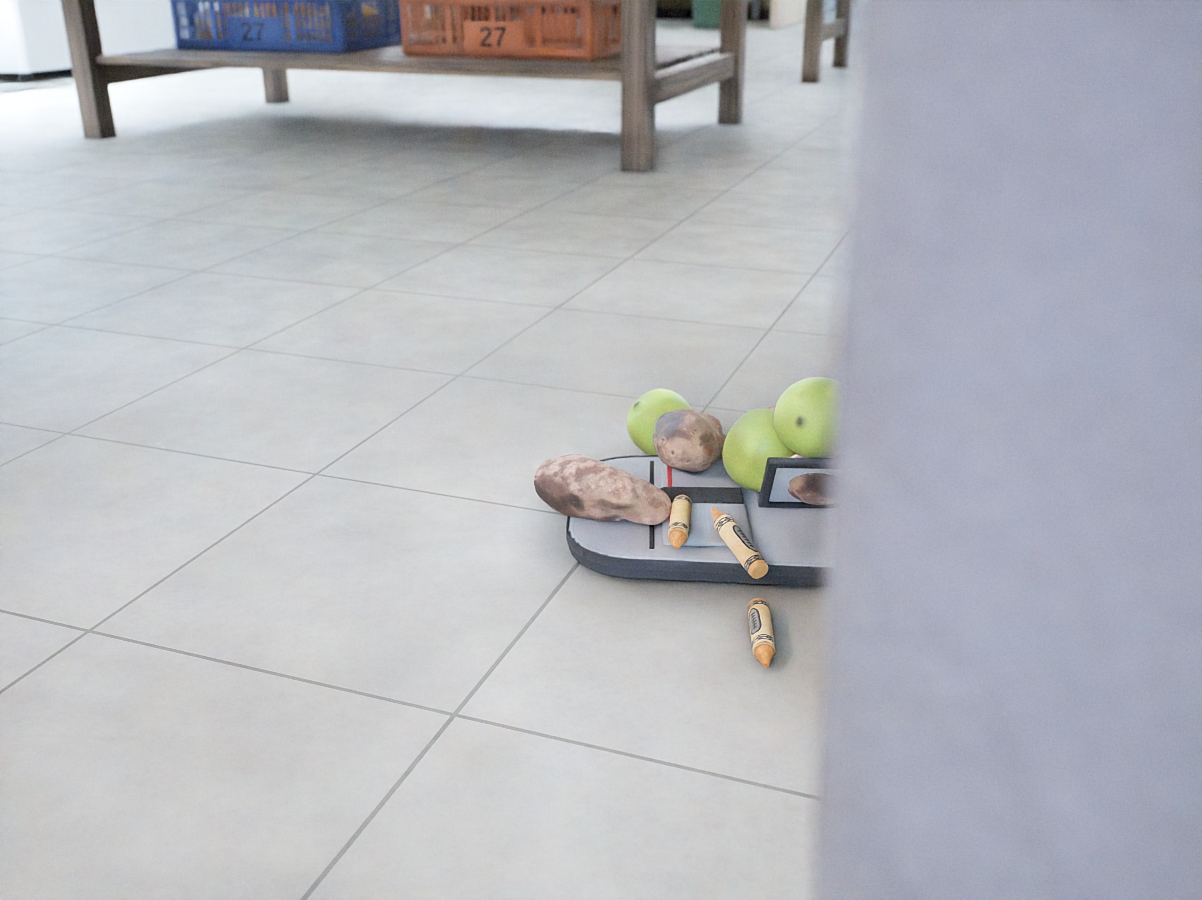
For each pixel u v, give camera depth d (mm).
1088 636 141
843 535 168
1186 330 122
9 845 666
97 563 970
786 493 984
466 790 708
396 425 1247
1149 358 126
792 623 880
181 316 1619
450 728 764
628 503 949
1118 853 146
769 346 1485
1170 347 124
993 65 129
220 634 869
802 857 654
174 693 801
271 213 2243
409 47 2979
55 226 2146
